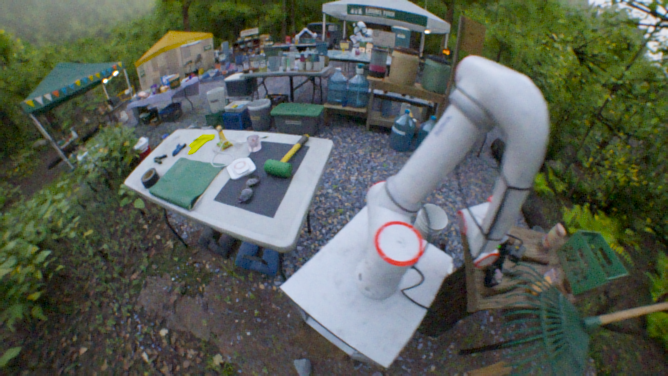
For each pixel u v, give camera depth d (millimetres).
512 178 239
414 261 384
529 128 169
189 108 3531
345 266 595
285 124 2362
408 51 1710
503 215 292
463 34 1307
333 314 486
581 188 1747
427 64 1793
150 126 3116
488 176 2065
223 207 668
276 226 626
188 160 859
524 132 179
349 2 3241
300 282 552
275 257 1240
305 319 889
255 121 2403
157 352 629
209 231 1328
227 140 908
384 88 2097
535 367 128
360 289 526
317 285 548
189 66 7626
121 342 544
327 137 2424
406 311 484
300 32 7776
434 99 2004
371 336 437
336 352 882
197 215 633
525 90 158
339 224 1545
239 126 2474
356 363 828
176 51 4837
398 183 469
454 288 734
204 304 997
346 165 2047
